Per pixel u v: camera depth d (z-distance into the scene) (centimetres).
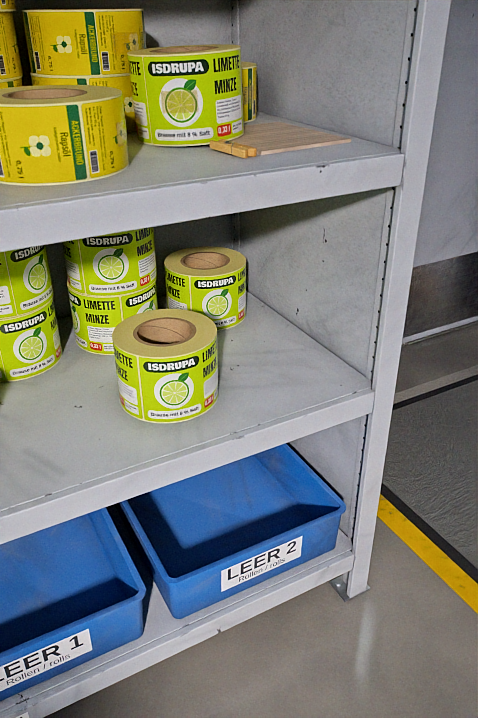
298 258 103.7
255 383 92.8
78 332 101.4
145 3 96.4
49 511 71.6
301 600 113.6
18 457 78.0
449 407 166.2
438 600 113.4
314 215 96.5
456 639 106.5
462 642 106.0
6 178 62.2
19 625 95.2
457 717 94.9
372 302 89.0
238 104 78.8
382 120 78.2
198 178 64.0
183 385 81.8
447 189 176.2
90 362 98.5
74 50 78.4
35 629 94.6
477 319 209.9
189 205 63.1
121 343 82.3
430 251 184.1
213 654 104.3
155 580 100.6
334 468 110.1
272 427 83.5
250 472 125.7
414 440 153.8
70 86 70.6
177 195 61.9
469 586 116.0
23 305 89.5
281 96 96.5
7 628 94.7
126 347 81.3
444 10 67.3
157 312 90.4
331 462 110.5
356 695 98.0
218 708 96.3
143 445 80.0
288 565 103.5
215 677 100.8
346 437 104.0
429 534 127.2
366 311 90.7
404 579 117.6
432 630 108.0
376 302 87.7
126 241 92.2
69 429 83.1
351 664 102.6
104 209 59.0
